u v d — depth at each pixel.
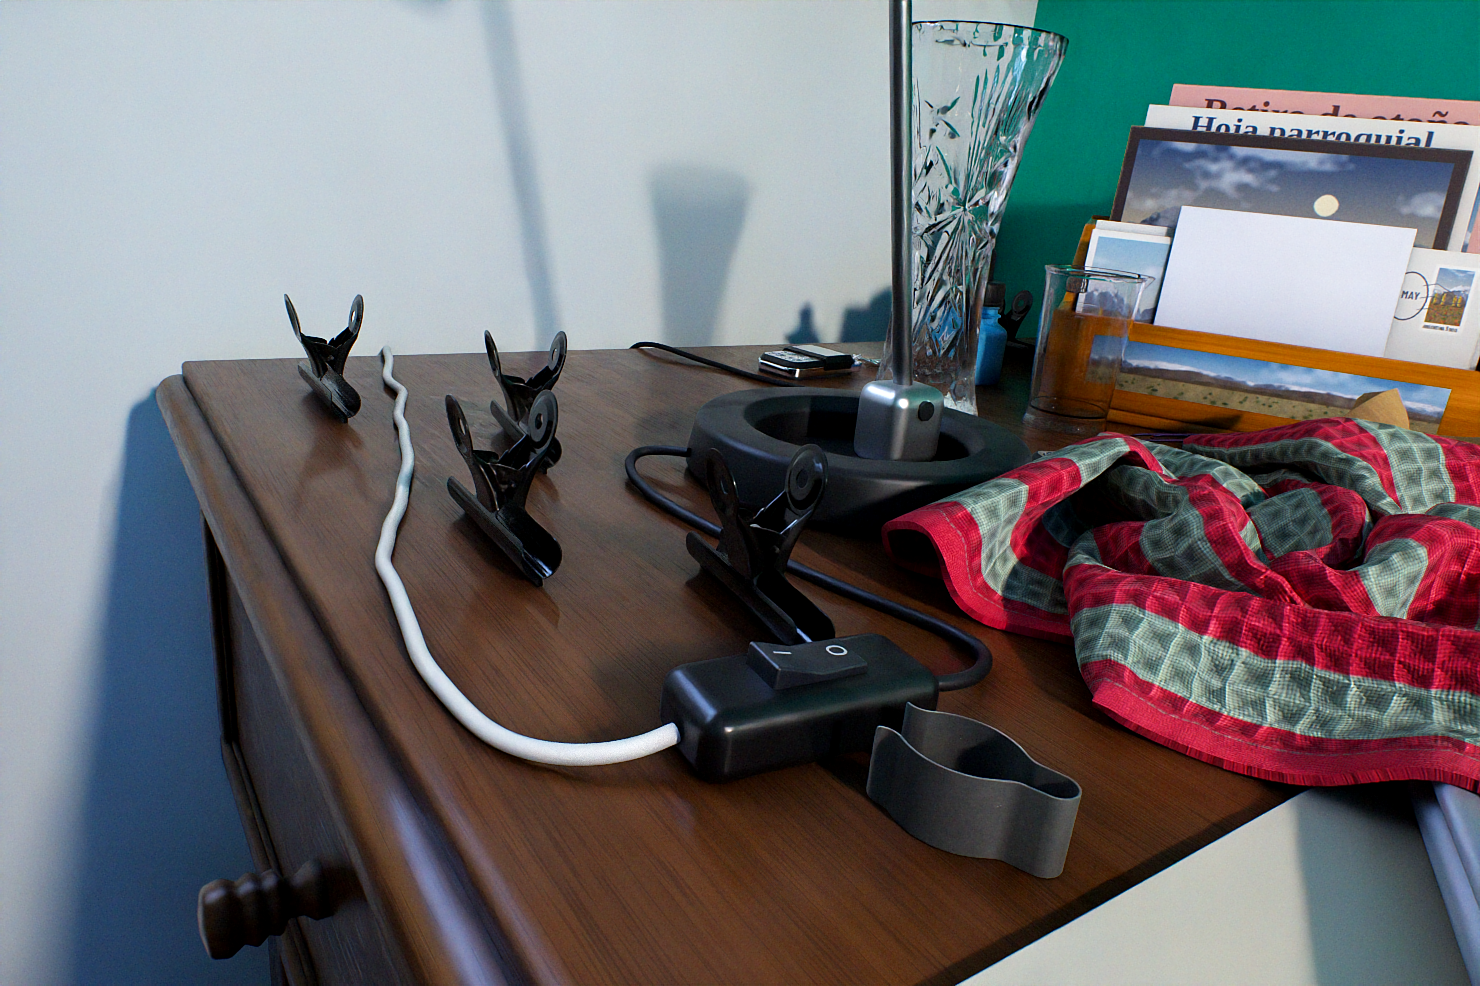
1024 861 0.200
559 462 0.428
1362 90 0.724
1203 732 0.251
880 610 0.314
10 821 0.670
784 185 0.852
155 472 0.650
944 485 0.374
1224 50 0.804
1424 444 0.388
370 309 0.693
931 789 0.202
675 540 0.355
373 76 0.646
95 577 0.650
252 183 0.627
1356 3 0.721
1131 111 0.878
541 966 0.167
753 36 0.790
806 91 0.834
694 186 0.804
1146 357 0.588
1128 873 0.203
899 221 0.409
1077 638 0.286
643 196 0.781
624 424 0.497
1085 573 0.303
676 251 0.814
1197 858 0.205
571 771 0.219
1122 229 0.624
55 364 0.600
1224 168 0.654
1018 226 0.993
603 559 0.332
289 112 0.626
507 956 0.175
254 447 0.409
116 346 0.615
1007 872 0.200
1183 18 0.829
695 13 0.756
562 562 0.327
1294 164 0.639
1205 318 0.602
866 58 0.857
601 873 0.189
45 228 0.576
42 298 0.586
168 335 0.628
